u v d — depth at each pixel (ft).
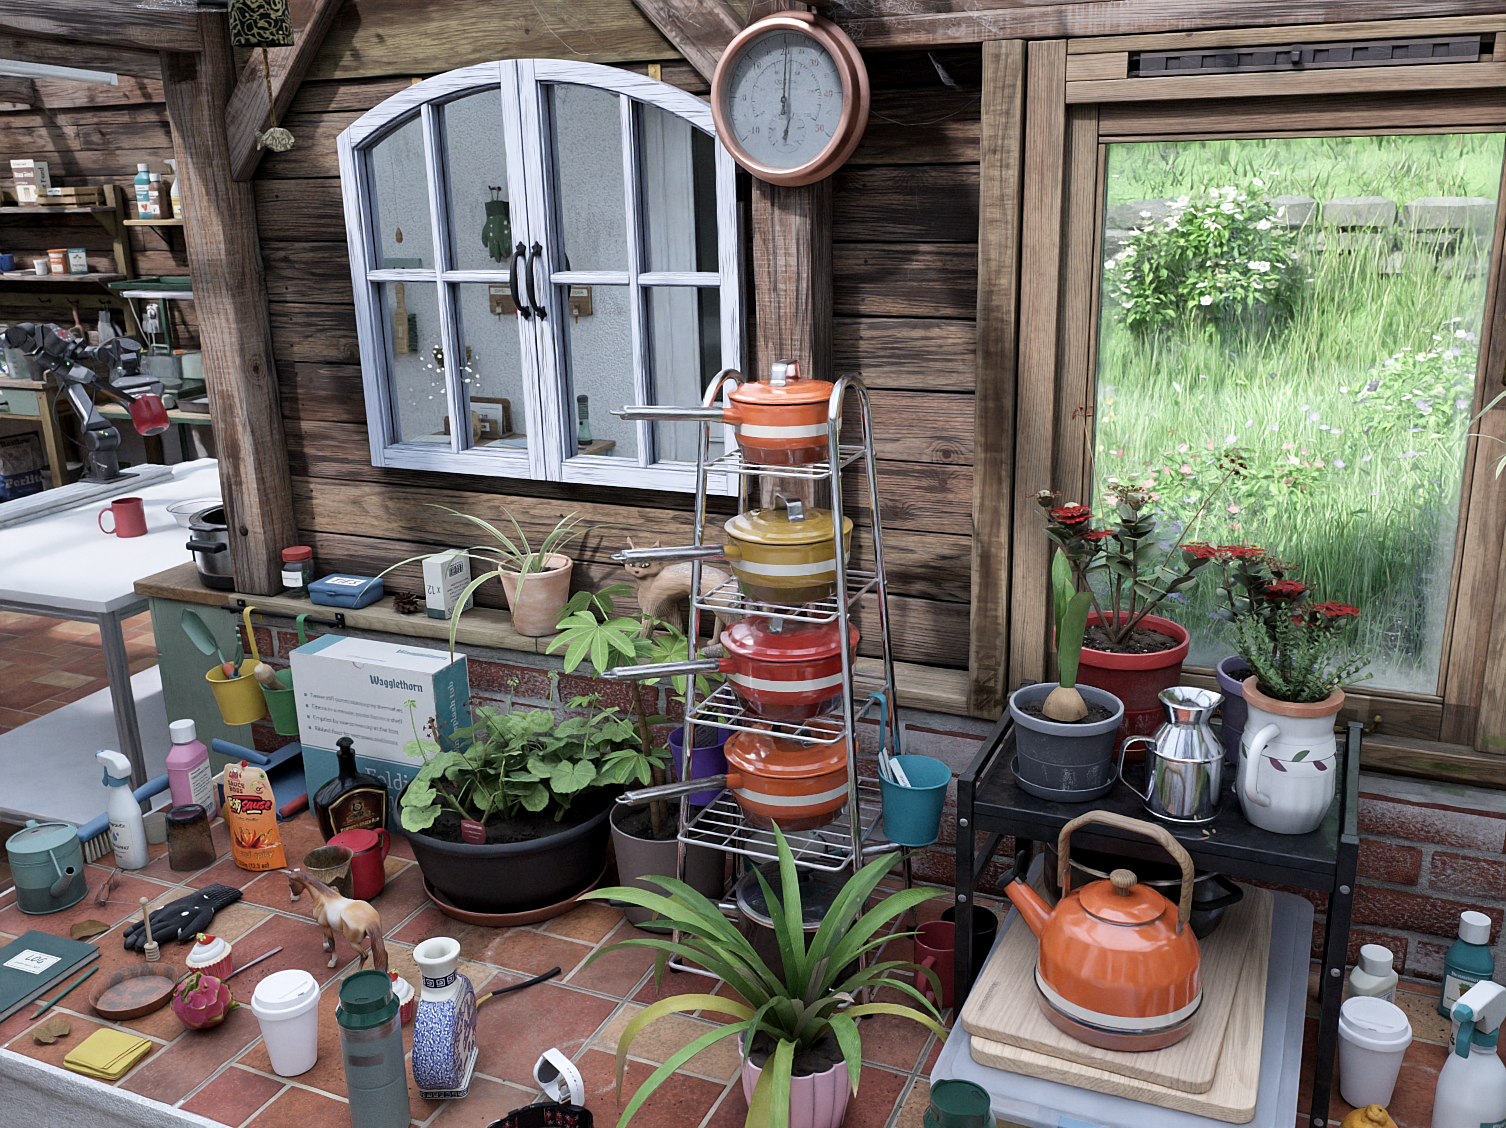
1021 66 6.168
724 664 6.284
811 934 6.336
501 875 7.115
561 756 7.423
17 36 7.414
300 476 9.181
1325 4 5.682
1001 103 6.246
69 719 13.538
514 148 7.648
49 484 21.301
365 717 8.187
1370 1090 5.701
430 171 7.928
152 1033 6.502
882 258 7.101
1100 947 5.125
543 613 8.180
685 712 6.502
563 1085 6.059
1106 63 6.062
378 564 9.097
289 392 9.005
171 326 21.760
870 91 6.890
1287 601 5.590
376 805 8.043
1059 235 6.352
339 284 8.593
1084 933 5.185
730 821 8.043
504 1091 6.030
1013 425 6.684
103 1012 6.589
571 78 7.389
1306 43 5.758
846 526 6.255
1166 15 5.940
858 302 7.220
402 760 8.158
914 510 7.412
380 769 8.254
